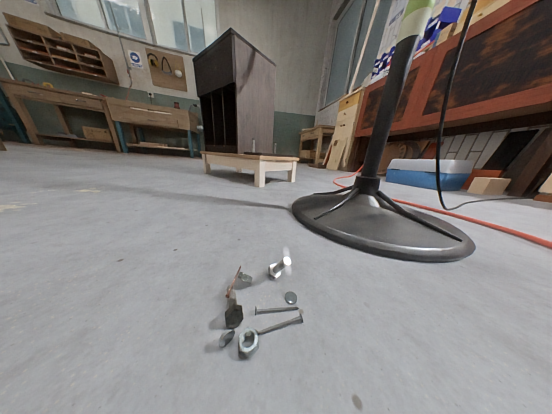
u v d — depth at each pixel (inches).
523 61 34.83
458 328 6.69
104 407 4.26
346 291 7.81
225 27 123.12
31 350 5.36
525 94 34.07
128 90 123.59
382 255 10.97
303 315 6.49
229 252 10.15
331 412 4.27
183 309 6.47
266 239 11.98
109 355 5.14
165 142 138.02
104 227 12.46
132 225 12.96
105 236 11.28
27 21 101.56
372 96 68.24
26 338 5.66
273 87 37.49
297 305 6.89
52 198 17.89
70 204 16.55
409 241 11.22
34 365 5.04
